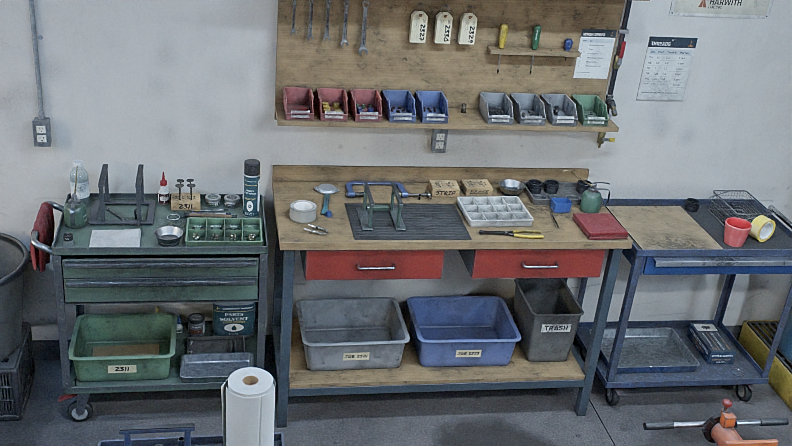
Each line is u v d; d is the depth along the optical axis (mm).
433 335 4265
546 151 4170
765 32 4076
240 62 3760
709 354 4404
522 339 4206
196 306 4245
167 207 3861
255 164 3743
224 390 2472
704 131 4254
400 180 4076
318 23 3690
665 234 4063
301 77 3780
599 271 3830
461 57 3851
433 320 4314
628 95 4109
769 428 4245
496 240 3677
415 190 4022
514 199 3978
